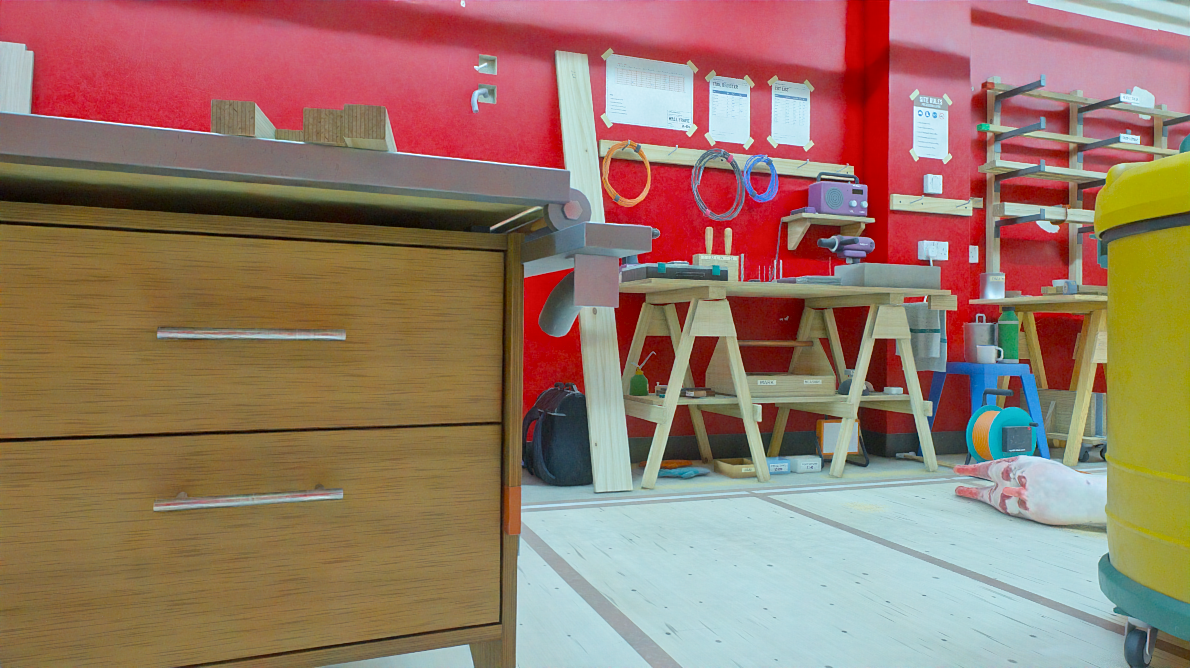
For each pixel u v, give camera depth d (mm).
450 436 862
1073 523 2245
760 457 2921
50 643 713
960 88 3750
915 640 1404
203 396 764
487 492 878
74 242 722
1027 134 3994
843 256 3456
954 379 3723
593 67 3290
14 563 702
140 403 743
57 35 2624
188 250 760
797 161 3613
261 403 785
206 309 766
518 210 878
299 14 2889
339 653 813
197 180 726
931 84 3688
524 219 884
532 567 1816
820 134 3684
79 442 723
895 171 3611
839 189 3534
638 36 3363
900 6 3629
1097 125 4320
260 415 785
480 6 3125
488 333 880
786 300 3612
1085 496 2208
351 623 818
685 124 3437
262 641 784
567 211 792
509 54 3165
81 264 724
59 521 716
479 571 874
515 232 920
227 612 771
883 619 1508
